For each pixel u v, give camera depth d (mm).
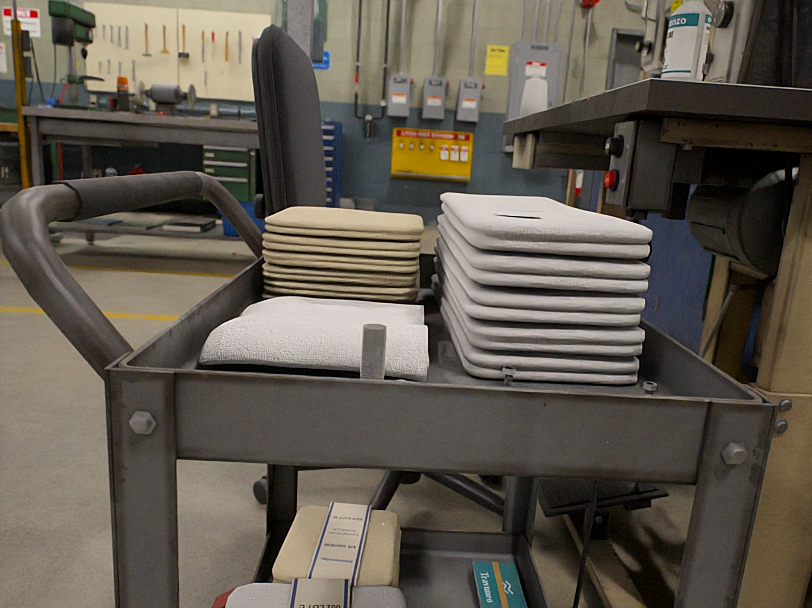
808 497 882
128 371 350
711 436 365
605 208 1582
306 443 365
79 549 1166
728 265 1526
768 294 1514
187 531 1241
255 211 1197
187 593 1071
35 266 361
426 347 469
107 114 3610
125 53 6499
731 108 694
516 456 369
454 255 586
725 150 948
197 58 6523
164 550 375
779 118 700
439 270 724
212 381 355
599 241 470
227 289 580
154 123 3633
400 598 604
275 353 465
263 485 1338
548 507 1243
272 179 1012
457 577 894
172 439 359
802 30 871
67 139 3705
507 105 6664
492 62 6609
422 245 5421
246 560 1166
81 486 1374
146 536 373
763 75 883
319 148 1232
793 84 871
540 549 1258
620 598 1052
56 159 6055
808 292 819
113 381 351
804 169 802
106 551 1165
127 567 378
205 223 3974
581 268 471
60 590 1058
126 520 371
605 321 480
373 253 648
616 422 365
